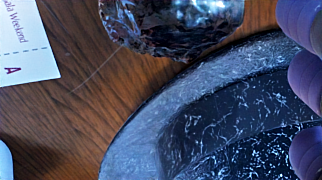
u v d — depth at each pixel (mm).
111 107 345
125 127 336
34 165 388
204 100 356
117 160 388
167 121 374
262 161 331
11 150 360
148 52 244
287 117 338
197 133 355
